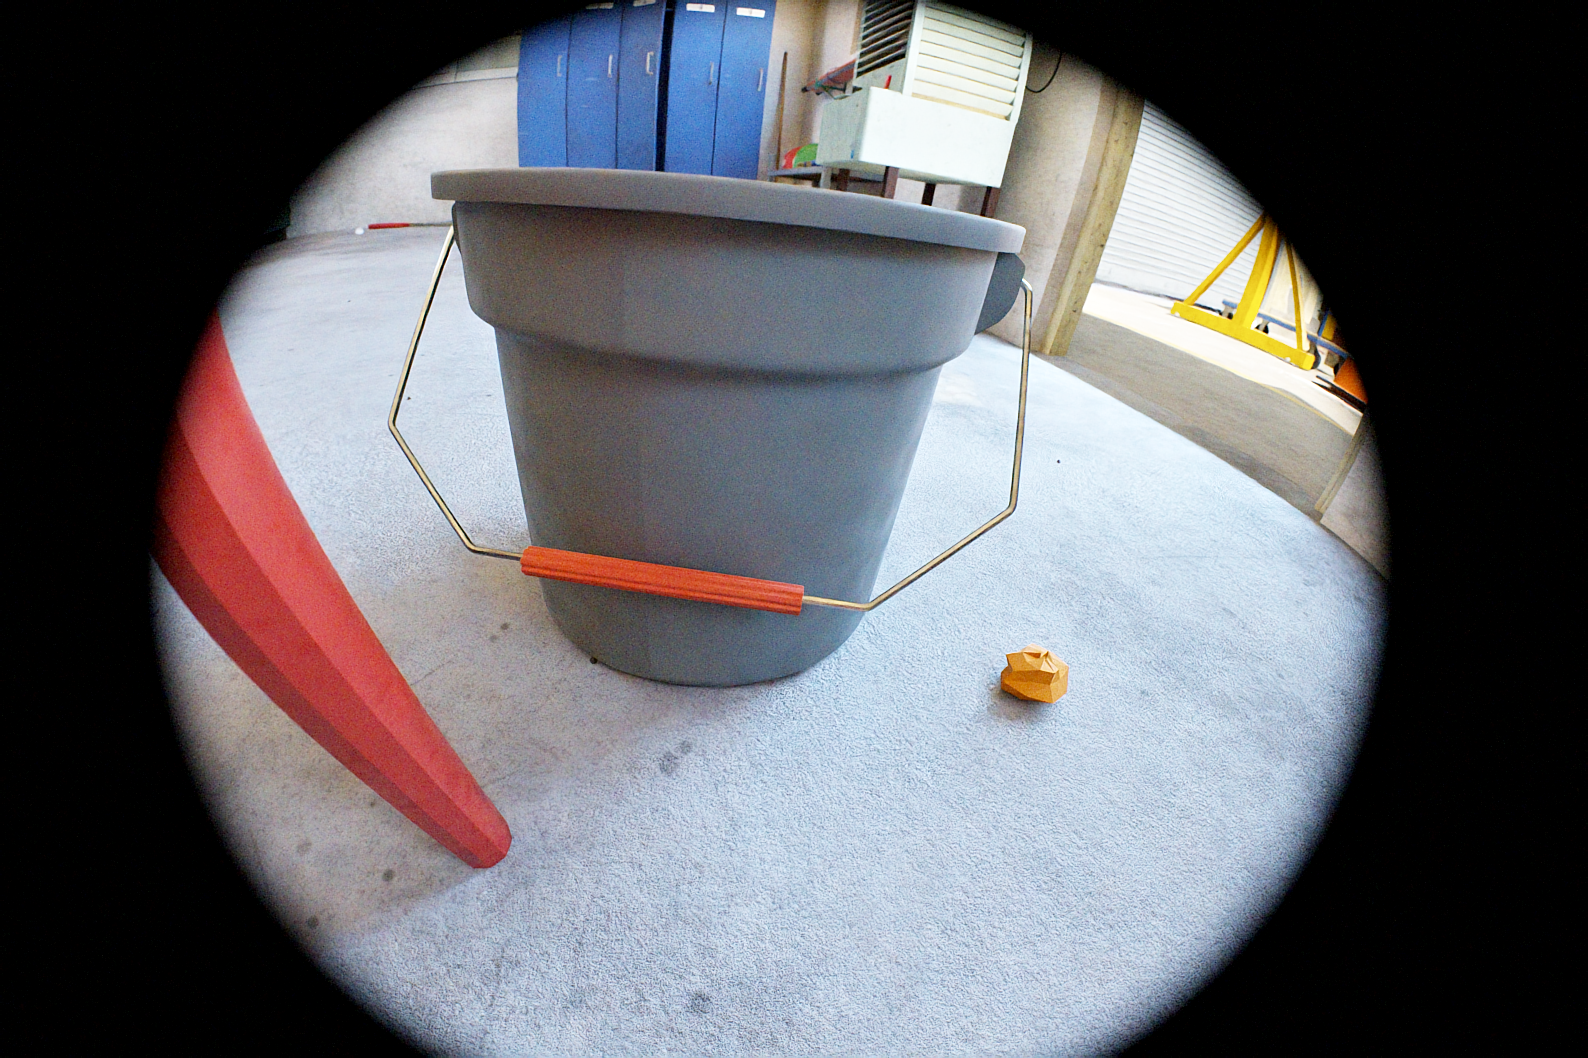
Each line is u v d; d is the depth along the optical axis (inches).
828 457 10.44
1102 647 17.62
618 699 13.86
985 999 8.93
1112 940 9.87
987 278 10.08
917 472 27.37
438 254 79.84
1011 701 15.24
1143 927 10.09
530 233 7.61
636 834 11.03
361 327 40.90
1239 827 12.16
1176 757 13.99
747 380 8.87
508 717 13.00
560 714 13.27
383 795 7.06
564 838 10.75
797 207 6.65
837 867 10.91
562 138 114.53
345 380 30.58
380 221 129.11
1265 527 27.65
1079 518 25.29
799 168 96.51
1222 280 196.98
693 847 10.95
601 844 10.76
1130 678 16.49
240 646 4.44
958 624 17.83
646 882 10.24
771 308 7.84
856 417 10.15
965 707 14.89
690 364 8.37
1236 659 17.78
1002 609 18.75
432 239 99.42
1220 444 39.65
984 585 19.83
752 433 9.61
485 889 9.66
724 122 118.86
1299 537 27.32
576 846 10.65
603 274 7.61
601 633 13.57
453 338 39.30
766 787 12.29
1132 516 26.26
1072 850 11.58
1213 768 13.73
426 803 7.56
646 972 8.89
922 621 17.75
